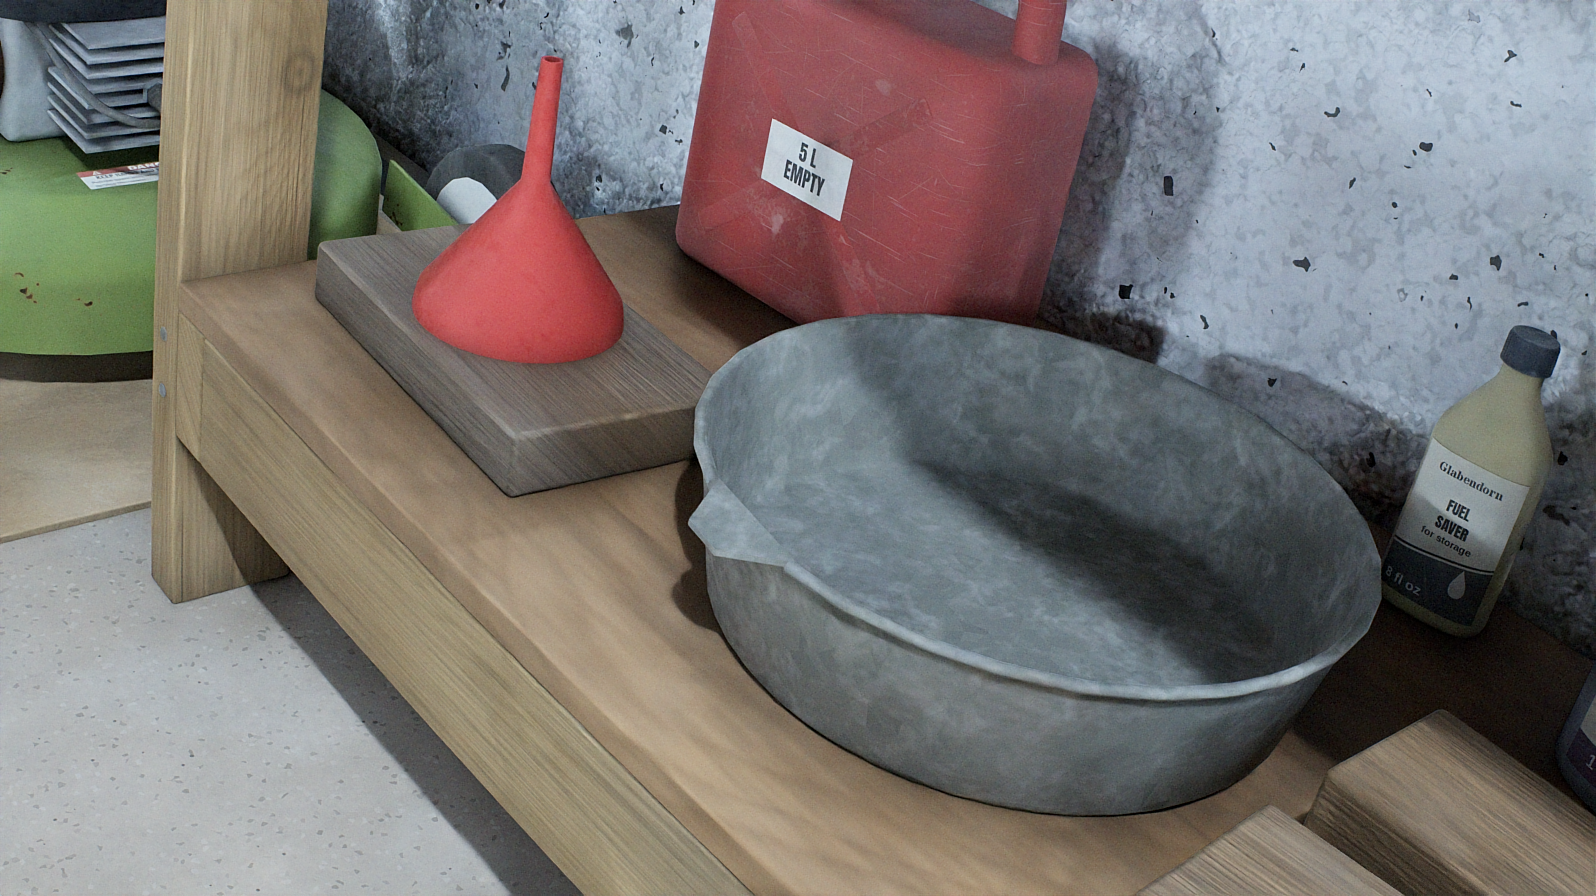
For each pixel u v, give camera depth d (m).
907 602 0.901
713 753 0.776
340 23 1.995
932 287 1.069
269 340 1.019
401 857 1.017
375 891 0.989
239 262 1.085
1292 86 1.096
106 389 1.384
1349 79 1.062
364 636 0.956
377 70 1.945
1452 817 0.676
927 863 0.738
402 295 1.014
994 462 1.031
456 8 1.795
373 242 1.067
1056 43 1.040
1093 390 1.011
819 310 1.132
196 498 1.148
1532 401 0.915
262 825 1.016
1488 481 0.928
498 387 0.942
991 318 1.109
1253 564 0.956
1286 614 0.921
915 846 0.746
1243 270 1.153
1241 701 0.749
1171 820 0.790
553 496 0.932
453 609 0.873
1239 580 0.964
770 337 0.939
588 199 1.691
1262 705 0.761
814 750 0.790
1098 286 1.250
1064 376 1.013
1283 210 1.121
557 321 0.974
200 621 1.168
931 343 1.003
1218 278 1.169
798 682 0.790
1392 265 1.068
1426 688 0.921
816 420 0.982
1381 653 0.943
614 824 0.800
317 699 1.124
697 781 0.758
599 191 1.673
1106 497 1.021
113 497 1.259
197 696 1.102
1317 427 1.135
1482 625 0.969
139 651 1.128
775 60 1.110
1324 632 0.869
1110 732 0.740
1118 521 1.010
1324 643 0.861
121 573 1.195
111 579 1.187
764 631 0.797
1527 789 0.700
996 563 0.948
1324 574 0.897
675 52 1.549
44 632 1.124
